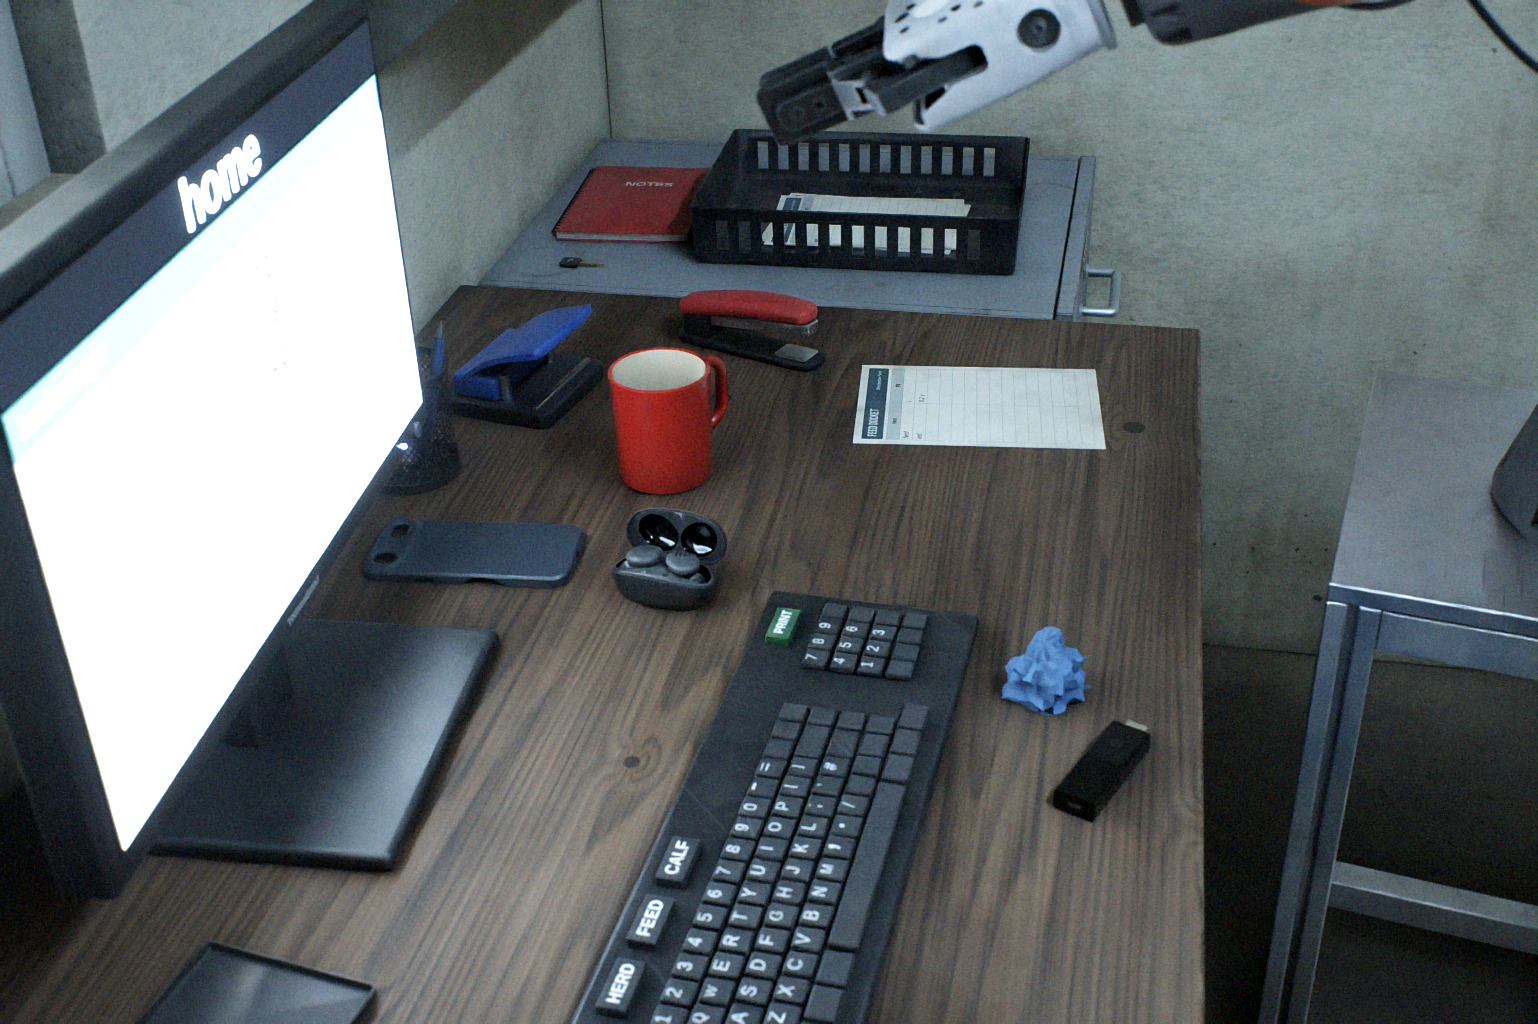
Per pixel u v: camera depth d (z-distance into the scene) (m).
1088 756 1.087
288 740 1.128
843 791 1.064
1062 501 1.383
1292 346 2.221
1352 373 2.222
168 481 0.905
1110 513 1.365
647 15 2.178
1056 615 1.247
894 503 1.388
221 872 1.043
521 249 1.920
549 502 1.406
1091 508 1.373
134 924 1.007
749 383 1.578
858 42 0.894
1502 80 2.005
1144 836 1.045
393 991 0.956
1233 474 2.329
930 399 1.539
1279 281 2.181
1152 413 1.505
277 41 1.058
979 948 0.971
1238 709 2.346
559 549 1.327
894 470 1.434
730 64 2.188
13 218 1.111
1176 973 0.950
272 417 1.030
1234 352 2.241
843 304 1.769
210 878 1.038
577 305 1.566
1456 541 1.352
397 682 1.178
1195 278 2.202
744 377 1.589
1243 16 0.821
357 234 1.150
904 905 1.001
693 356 1.415
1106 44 0.846
